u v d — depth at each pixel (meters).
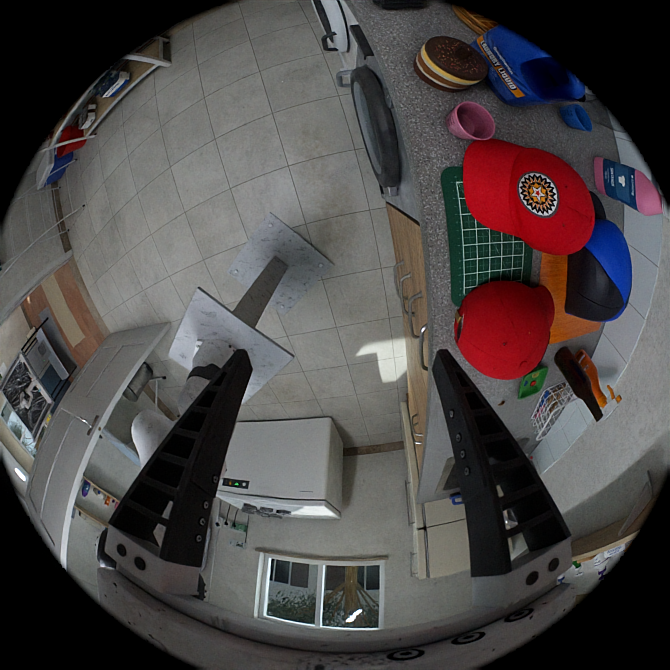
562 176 0.141
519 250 0.315
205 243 1.199
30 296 1.238
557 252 0.225
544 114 0.136
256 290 0.955
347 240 1.201
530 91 0.084
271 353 0.691
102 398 0.945
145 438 0.366
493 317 0.315
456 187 0.271
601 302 0.241
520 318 0.289
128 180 0.850
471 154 0.219
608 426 0.348
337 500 1.756
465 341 0.366
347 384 1.860
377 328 1.535
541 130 0.164
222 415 0.077
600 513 0.236
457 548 0.902
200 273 1.317
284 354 0.691
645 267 0.158
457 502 1.045
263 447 1.952
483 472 0.053
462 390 0.079
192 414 0.074
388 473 2.158
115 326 1.588
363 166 0.954
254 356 0.701
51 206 0.594
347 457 2.416
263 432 2.086
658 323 0.141
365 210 1.097
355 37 0.165
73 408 0.847
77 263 1.144
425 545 0.994
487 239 0.314
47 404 1.589
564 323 0.396
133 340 1.414
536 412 0.591
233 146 0.861
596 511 0.263
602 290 0.229
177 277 1.327
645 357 0.202
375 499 1.968
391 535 1.632
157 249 1.193
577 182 0.134
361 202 1.072
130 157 0.746
